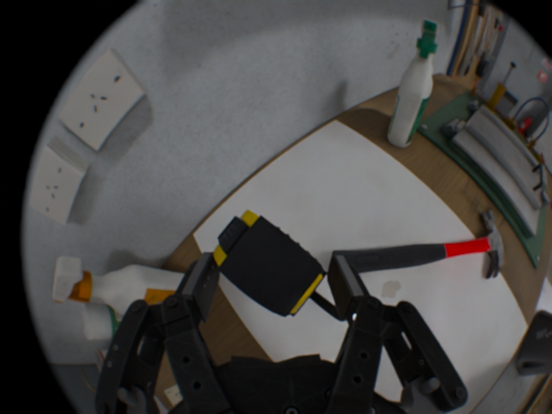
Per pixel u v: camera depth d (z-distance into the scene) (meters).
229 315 0.267
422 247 0.234
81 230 0.103
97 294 0.094
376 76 0.319
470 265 0.239
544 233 0.213
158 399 0.215
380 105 0.366
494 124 0.278
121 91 0.055
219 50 0.116
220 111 0.195
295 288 0.090
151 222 0.230
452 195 0.279
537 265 0.193
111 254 0.180
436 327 0.222
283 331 0.251
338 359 0.063
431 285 0.242
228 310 0.270
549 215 0.218
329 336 0.242
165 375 0.238
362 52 0.234
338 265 0.101
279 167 0.334
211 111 0.185
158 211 0.231
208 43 0.097
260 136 0.286
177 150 0.190
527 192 0.205
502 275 0.222
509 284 0.213
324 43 0.184
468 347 0.200
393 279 0.254
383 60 0.277
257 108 0.234
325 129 0.352
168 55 0.076
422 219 0.273
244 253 0.082
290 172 0.327
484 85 1.194
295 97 0.261
